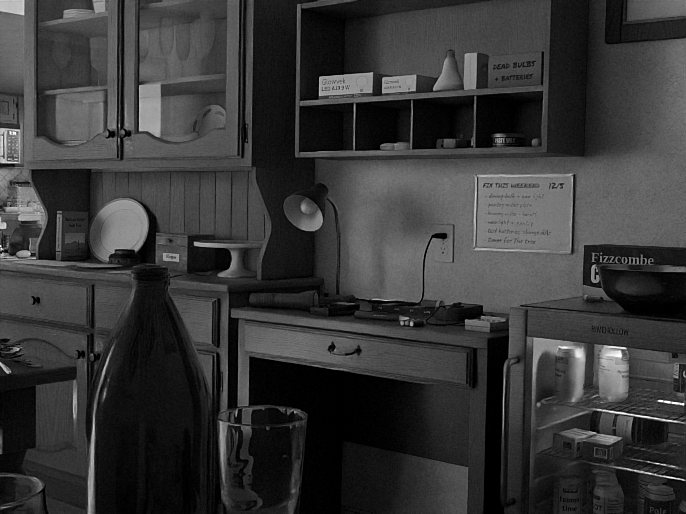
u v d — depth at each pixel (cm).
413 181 298.7
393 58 299.7
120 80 334.4
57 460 342.2
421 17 292.9
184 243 330.9
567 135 253.7
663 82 249.5
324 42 303.8
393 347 244.2
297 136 297.0
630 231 256.2
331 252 319.9
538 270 273.2
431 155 270.7
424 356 238.4
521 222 275.4
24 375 177.2
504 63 257.2
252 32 296.4
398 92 280.7
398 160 302.0
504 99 267.2
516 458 221.1
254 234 338.4
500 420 235.9
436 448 293.4
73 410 336.0
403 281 302.2
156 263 341.8
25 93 371.4
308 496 305.9
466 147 270.9
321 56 303.0
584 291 241.3
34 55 364.0
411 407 298.6
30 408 184.7
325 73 304.9
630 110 255.2
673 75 247.8
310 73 299.4
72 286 333.8
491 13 277.9
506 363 216.7
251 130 297.9
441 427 292.0
